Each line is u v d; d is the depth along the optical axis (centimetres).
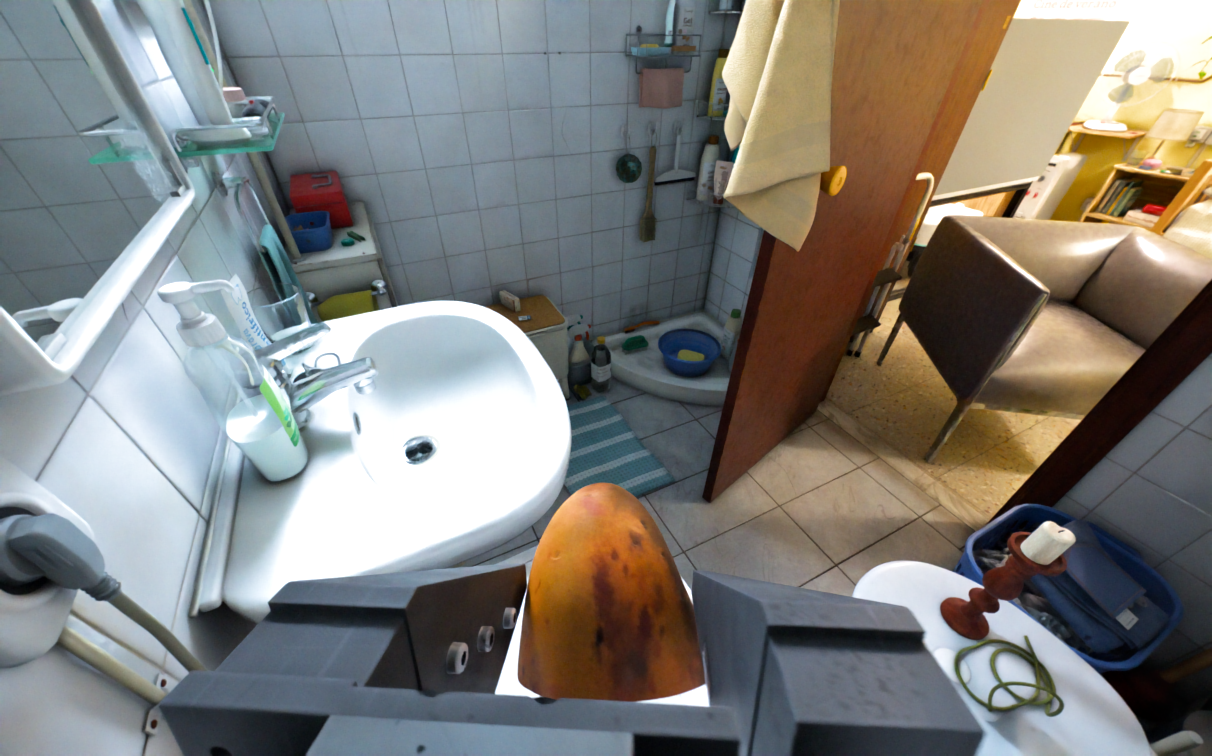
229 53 115.1
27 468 27.3
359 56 126.4
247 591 40.1
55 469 29.2
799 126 79.3
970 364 152.7
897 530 149.4
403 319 77.7
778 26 73.4
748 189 85.1
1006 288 140.2
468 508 47.2
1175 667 104.0
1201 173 226.4
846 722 6.1
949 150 179.7
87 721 26.2
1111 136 314.4
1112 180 297.3
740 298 216.7
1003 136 196.9
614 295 213.6
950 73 117.4
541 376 65.1
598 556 15.3
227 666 7.0
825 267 123.8
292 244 105.8
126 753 28.1
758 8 77.1
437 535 44.7
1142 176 303.3
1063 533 66.7
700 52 167.5
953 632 82.6
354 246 115.6
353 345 71.1
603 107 163.2
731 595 10.0
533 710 6.0
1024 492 129.5
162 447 41.0
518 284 188.0
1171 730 88.4
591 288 205.5
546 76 149.6
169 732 31.9
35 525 23.4
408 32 128.1
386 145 140.7
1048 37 174.3
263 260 83.5
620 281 210.5
